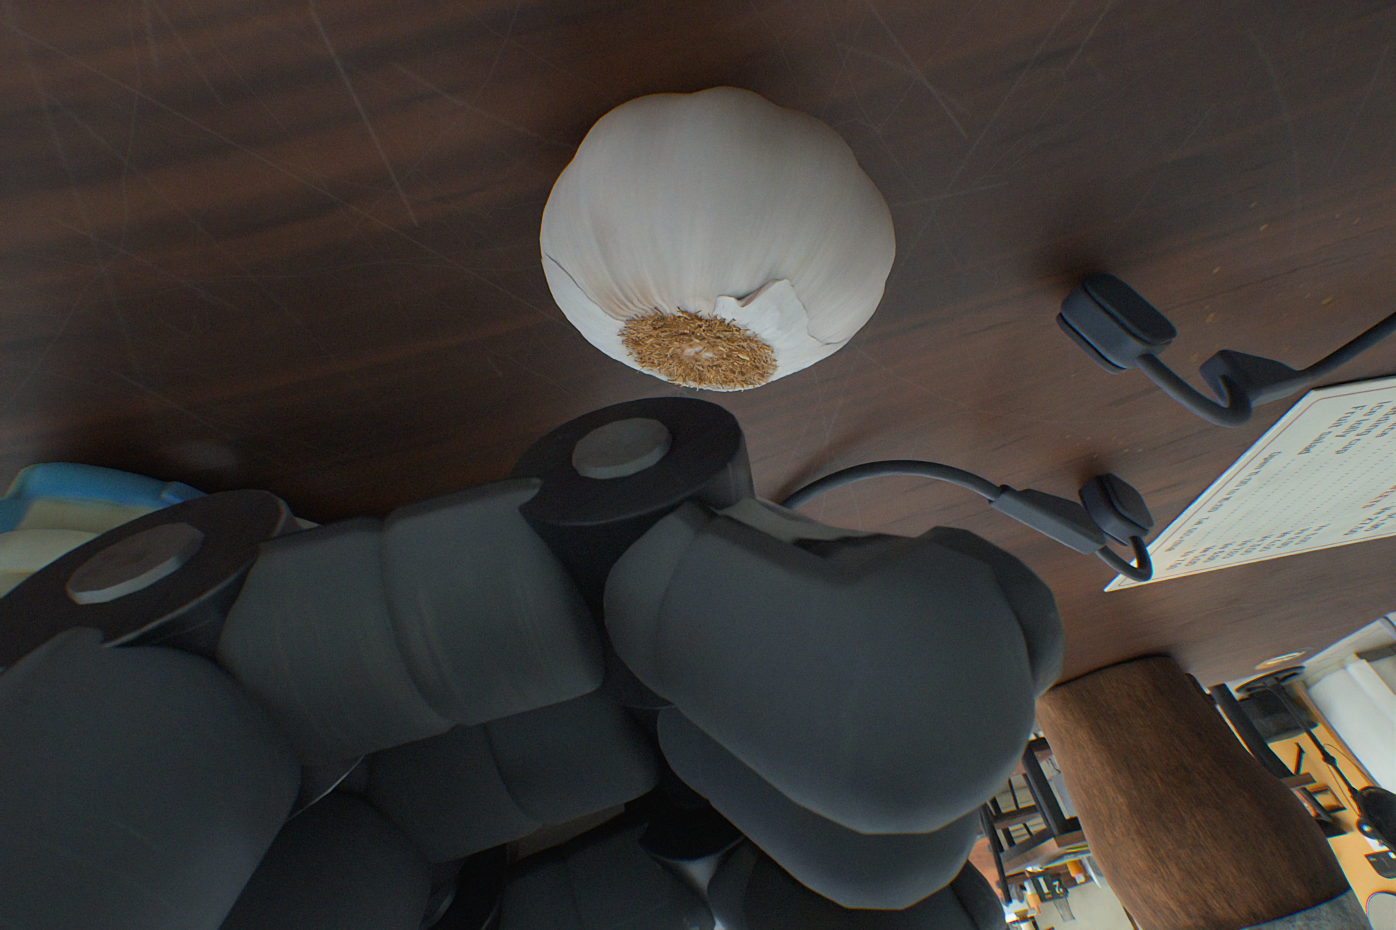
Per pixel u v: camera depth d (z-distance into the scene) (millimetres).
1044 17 126
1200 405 162
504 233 136
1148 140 152
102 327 133
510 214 133
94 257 123
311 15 102
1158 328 170
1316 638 579
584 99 119
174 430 155
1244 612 471
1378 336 218
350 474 178
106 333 134
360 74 109
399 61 109
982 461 242
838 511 247
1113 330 167
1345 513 356
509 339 156
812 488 223
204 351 141
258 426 160
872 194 107
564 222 105
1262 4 134
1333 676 4826
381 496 188
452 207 129
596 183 99
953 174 148
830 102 129
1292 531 360
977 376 204
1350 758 4808
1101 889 5830
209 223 122
